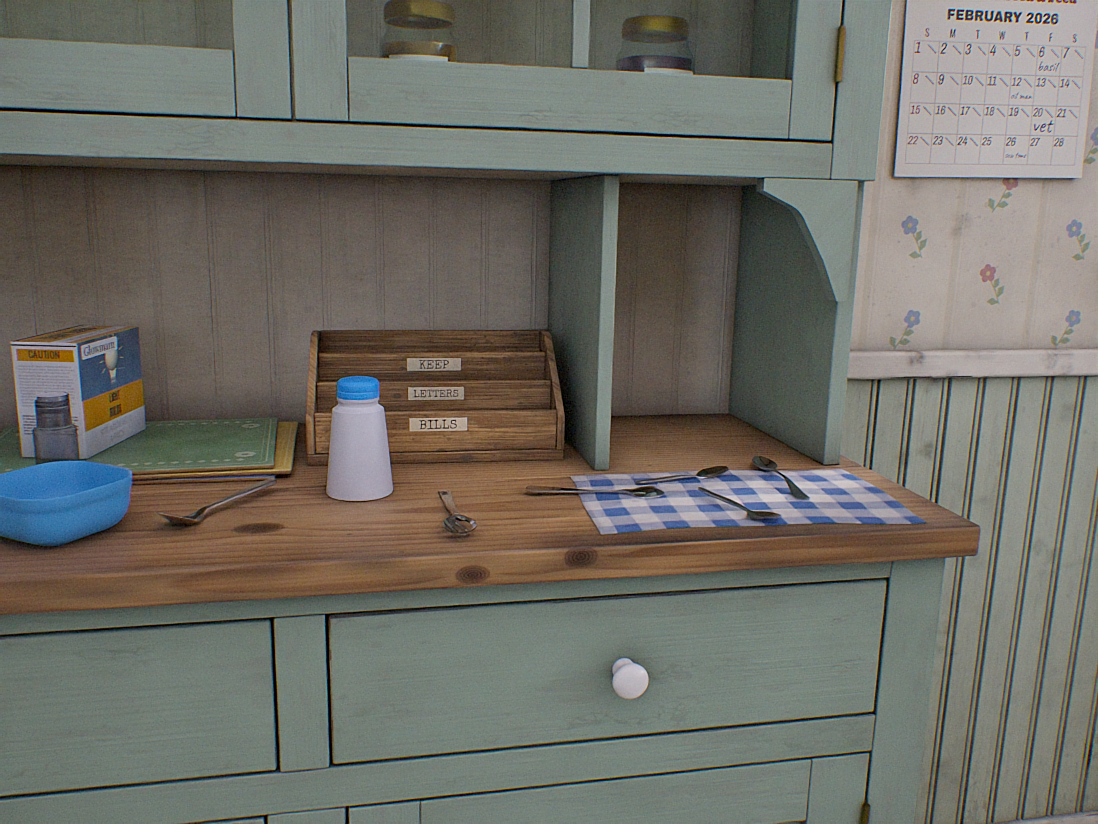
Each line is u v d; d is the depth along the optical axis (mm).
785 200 924
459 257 1155
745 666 841
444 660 780
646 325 1223
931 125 1274
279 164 854
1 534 728
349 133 828
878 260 1308
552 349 1068
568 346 1082
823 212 935
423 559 732
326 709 768
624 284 1206
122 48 778
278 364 1138
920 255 1319
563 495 892
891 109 1265
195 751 752
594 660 809
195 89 796
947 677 1478
